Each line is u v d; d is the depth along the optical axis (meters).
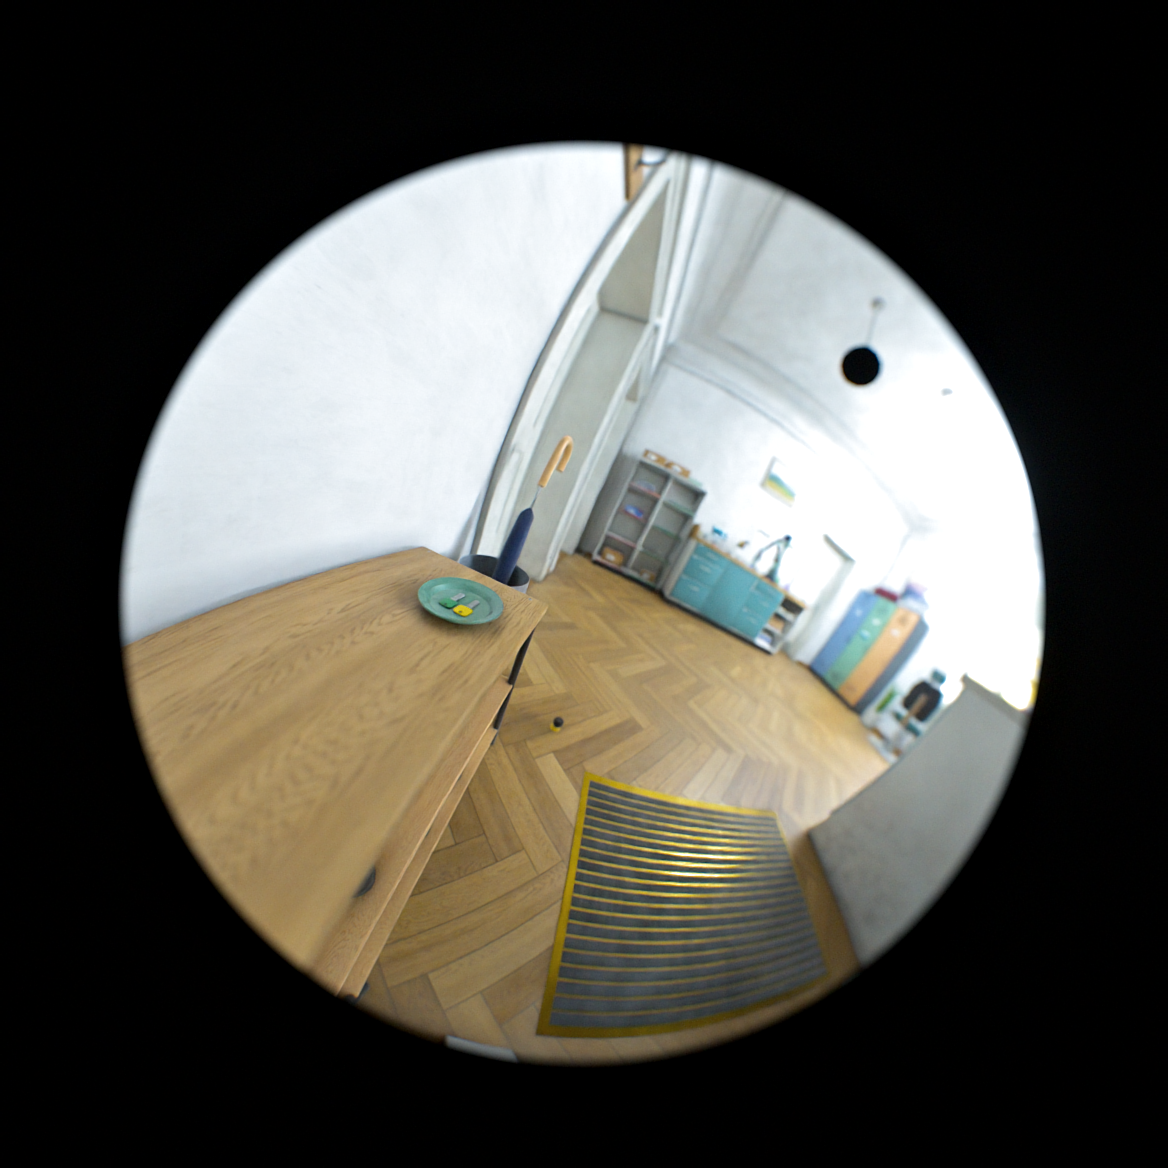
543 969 0.190
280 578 0.190
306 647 0.151
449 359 0.269
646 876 0.407
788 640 3.609
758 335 1.429
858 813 0.452
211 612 0.101
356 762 0.111
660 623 2.167
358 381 0.173
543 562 1.783
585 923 0.286
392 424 0.257
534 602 0.433
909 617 1.874
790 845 0.530
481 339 0.293
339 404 0.169
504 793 0.508
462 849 0.352
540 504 1.624
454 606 0.310
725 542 2.882
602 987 0.171
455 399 0.338
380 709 0.152
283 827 0.055
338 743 0.113
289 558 0.195
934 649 1.591
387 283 0.114
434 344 0.228
